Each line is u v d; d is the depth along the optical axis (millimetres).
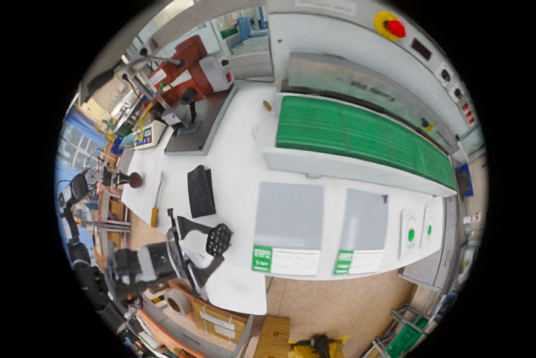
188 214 290
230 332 579
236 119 356
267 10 62
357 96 174
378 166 163
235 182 298
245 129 339
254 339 672
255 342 649
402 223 206
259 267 236
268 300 864
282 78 235
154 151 389
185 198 303
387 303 572
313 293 841
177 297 669
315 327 679
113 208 930
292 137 188
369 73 121
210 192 296
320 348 400
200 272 157
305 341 603
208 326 601
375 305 623
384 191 246
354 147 173
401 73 89
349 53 121
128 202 345
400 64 70
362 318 594
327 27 80
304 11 56
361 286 771
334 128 186
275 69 211
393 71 100
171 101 222
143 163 386
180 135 341
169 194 315
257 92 388
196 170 292
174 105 239
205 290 538
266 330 566
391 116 186
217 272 460
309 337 625
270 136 322
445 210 297
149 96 397
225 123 358
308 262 228
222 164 316
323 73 152
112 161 1839
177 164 341
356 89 159
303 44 135
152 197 324
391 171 158
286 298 855
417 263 466
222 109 353
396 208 228
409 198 225
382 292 668
